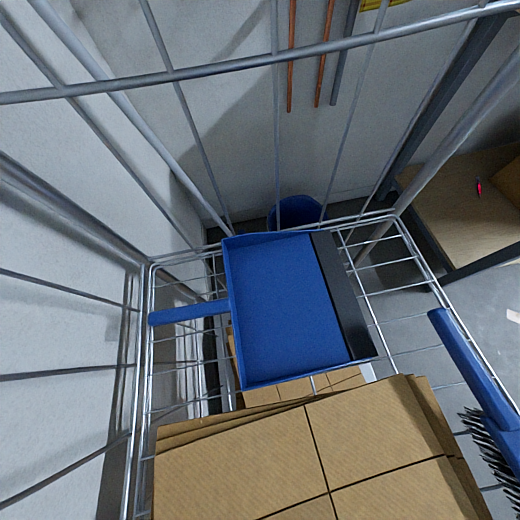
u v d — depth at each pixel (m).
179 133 0.787
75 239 0.358
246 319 0.375
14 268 0.267
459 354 0.274
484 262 0.780
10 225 0.273
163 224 0.722
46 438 0.267
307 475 0.272
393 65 0.734
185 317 0.330
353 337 0.350
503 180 1.033
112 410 0.363
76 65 0.465
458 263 0.915
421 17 0.645
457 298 1.064
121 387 0.390
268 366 0.341
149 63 0.604
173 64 0.615
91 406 0.328
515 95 0.950
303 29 0.606
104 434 0.341
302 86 0.730
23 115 0.324
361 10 0.541
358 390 0.306
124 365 0.331
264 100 0.745
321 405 0.301
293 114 0.809
